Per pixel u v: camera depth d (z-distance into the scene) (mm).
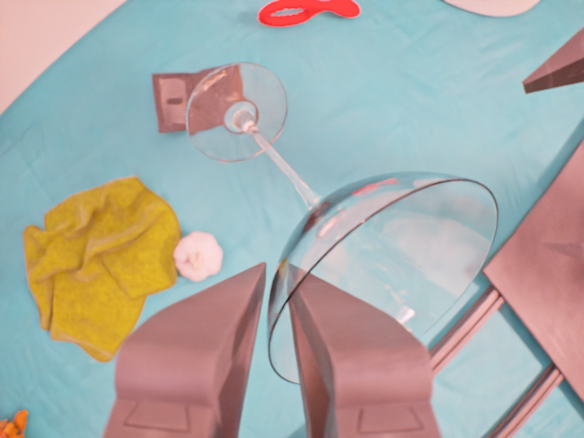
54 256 385
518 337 435
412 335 78
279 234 436
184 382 66
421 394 68
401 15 476
